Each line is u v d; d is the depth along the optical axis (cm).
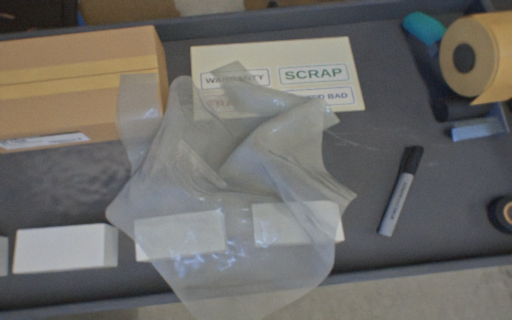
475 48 40.7
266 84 53.7
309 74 54.2
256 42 56.9
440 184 48.0
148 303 39.2
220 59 55.6
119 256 45.4
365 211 46.9
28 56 49.5
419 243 45.3
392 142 50.3
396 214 45.3
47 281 44.5
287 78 54.0
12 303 43.6
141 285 44.1
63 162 50.1
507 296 116.3
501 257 40.3
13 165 50.1
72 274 44.7
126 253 45.5
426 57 55.3
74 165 49.9
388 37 56.8
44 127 45.5
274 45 56.3
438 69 54.5
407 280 118.6
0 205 48.1
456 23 42.7
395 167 49.0
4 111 46.4
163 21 53.1
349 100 52.5
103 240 42.0
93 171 49.6
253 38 57.2
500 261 40.1
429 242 45.3
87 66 48.7
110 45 49.9
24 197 48.4
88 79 47.9
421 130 50.9
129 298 39.5
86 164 50.0
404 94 53.0
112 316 116.3
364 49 56.1
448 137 50.4
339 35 57.1
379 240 45.5
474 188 47.7
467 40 41.6
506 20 38.8
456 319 114.1
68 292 44.0
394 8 55.4
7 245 46.0
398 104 52.5
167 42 57.2
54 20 119.1
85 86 47.6
